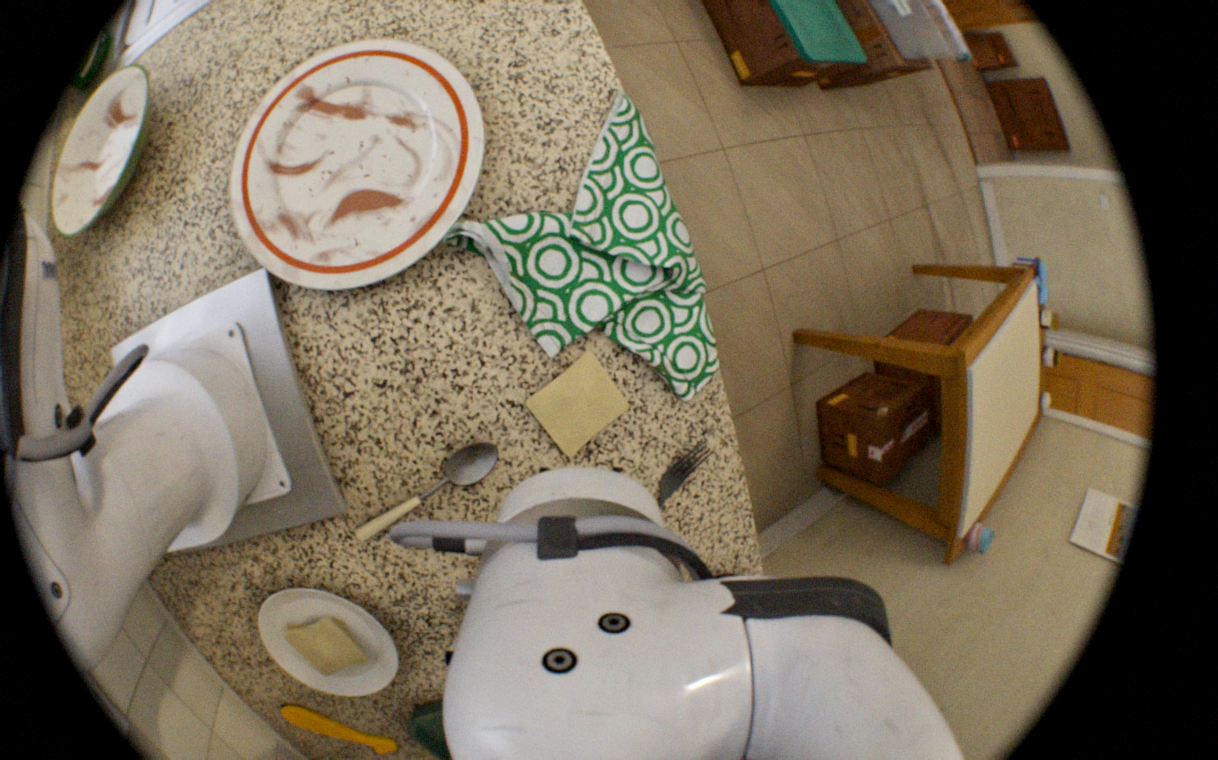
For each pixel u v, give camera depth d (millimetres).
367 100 293
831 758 54
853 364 1663
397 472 347
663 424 405
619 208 360
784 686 86
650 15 1242
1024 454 1145
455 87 301
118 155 213
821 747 59
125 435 143
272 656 311
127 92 182
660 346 384
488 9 310
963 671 629
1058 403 1618
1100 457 735
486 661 99
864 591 105
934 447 1558
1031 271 982
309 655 319
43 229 174
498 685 92
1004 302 901
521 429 370
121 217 234
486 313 350
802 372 1581
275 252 283
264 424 291
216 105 253
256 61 257
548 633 106
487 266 346
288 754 320
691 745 82
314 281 294
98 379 245
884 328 1702
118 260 241
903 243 1696
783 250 1491
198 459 207
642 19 1237
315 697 344
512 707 86
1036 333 999
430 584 366
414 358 340
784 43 1078
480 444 356
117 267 241
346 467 334
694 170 1359
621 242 359
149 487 144
